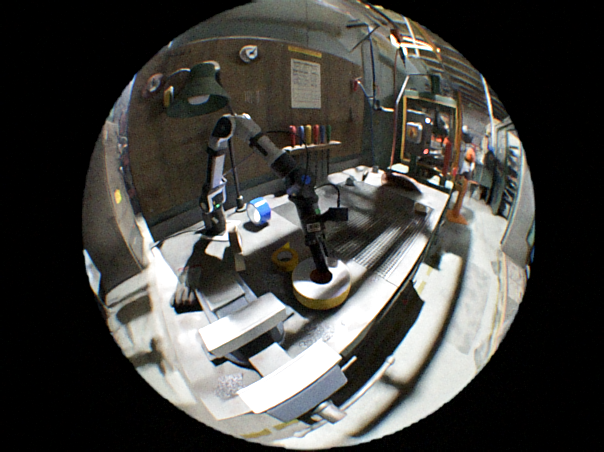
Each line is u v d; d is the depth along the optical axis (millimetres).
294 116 847
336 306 396
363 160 1454
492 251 1563
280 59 626
